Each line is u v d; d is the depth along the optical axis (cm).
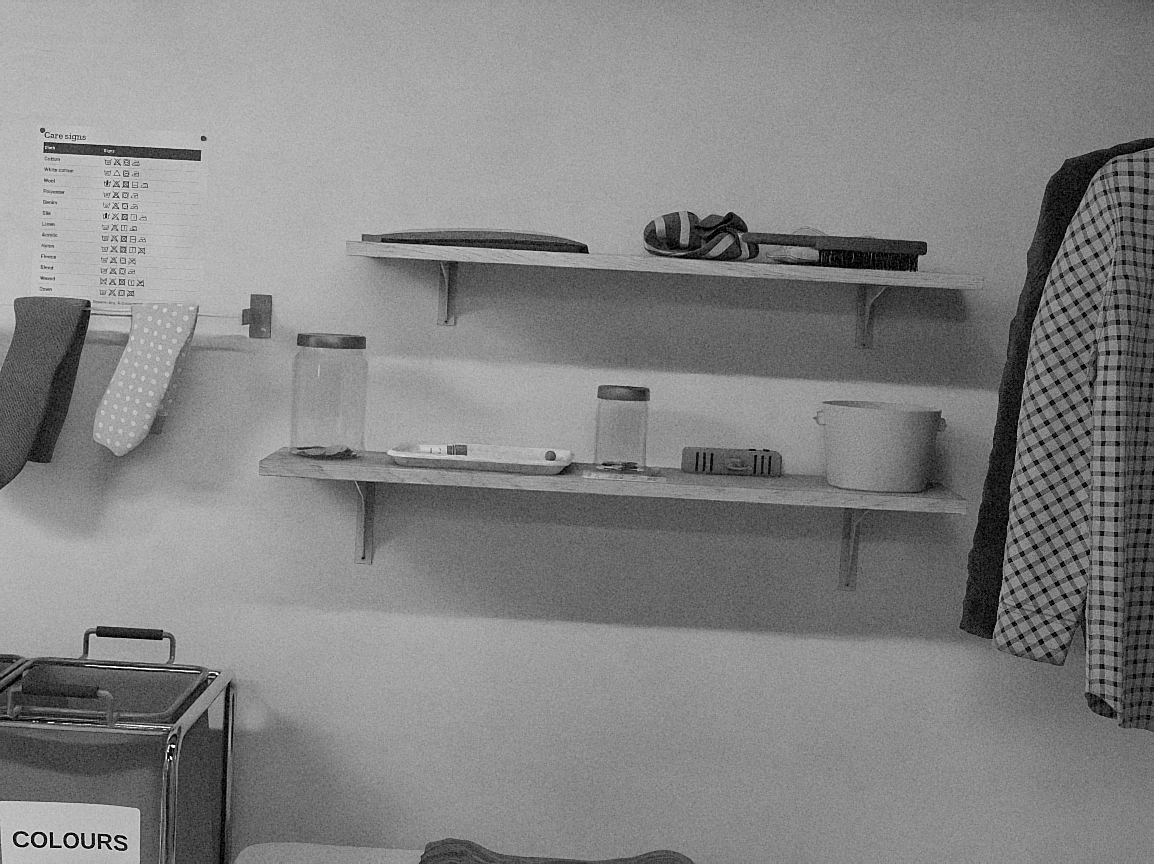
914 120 267.7
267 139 268.6
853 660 274.5
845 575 273.1
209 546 273.7
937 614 273.8
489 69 267.5
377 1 266.8
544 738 275.8
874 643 274.2
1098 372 232.9
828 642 274.3
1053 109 267.4
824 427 260.8
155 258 270.0
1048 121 267.6
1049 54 266.8
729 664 274.7
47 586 274.4
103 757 237.4
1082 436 240.3
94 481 273.0
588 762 276.1
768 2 266.4
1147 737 275.2
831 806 276.4
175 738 231.5
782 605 273.9
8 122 268.6
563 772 276.2
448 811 276.8
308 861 261.4
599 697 275.2
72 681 264.3
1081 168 252.0
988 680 274.6
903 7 266.4
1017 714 275.0
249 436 272.3
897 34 266.7
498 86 267.7
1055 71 267.0
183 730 233.6
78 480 273.0
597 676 274.9
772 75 267.3
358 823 277.1
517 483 252.4
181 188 269.2
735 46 267.0
